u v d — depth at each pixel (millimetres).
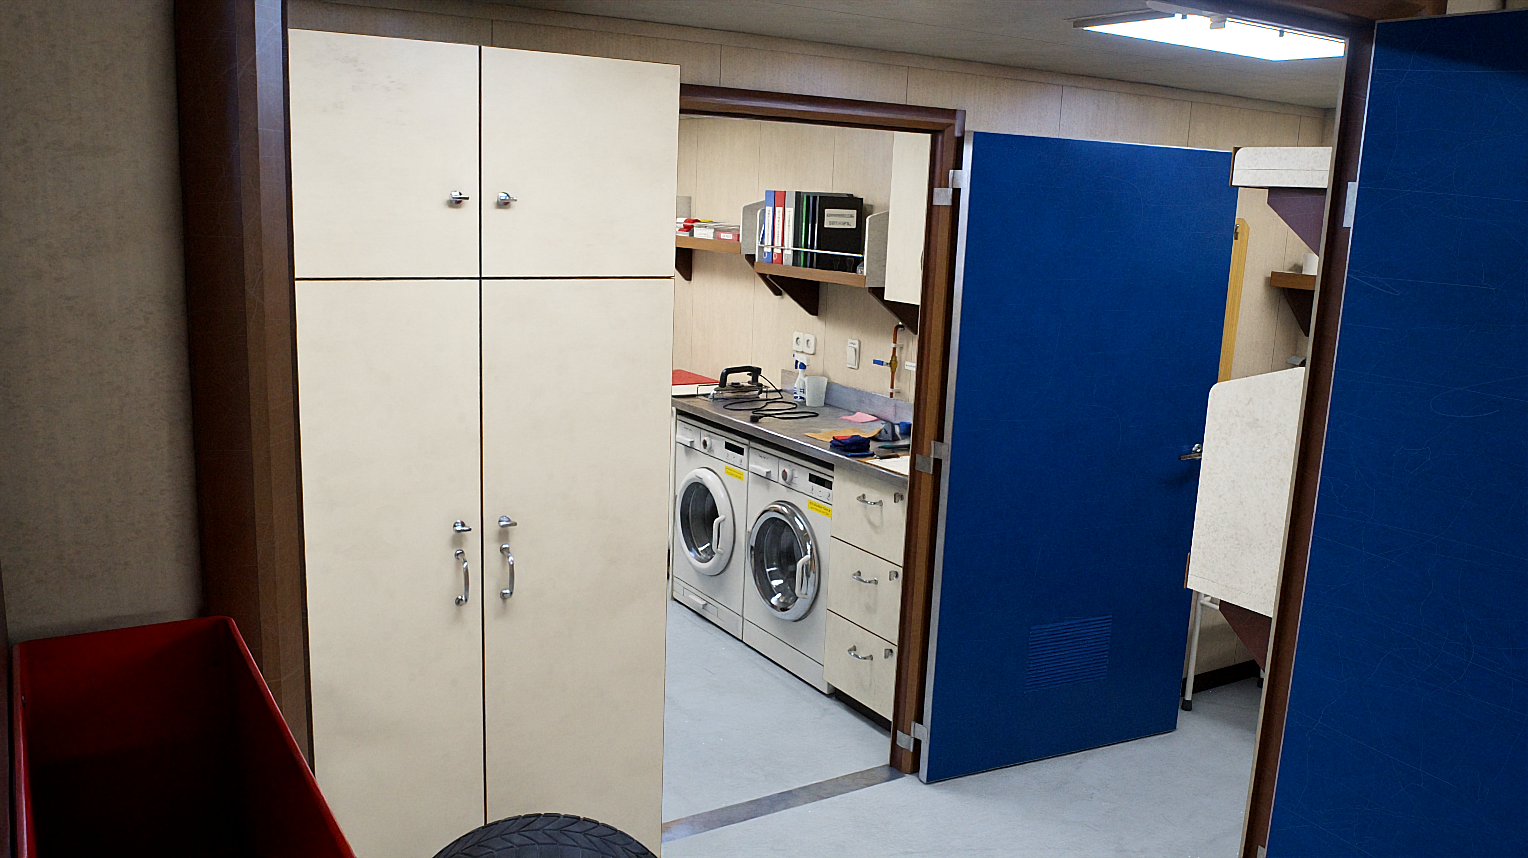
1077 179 3589
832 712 4322
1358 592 1282
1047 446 3741
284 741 538
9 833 445
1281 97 4048
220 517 708
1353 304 1263
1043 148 3513
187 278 678
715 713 4274
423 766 2434
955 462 3598
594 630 2583
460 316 2297
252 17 665
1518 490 1132
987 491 3673
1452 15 1151
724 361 6019
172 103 665
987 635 3787
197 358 684
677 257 6177
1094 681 4033
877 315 4937
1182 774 3937
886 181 4821
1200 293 3895
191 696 680
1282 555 1399
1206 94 4007
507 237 2316
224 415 698
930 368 3615
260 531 721
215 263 680
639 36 2924
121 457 686
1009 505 3721
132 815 674
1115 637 4034
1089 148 3585
